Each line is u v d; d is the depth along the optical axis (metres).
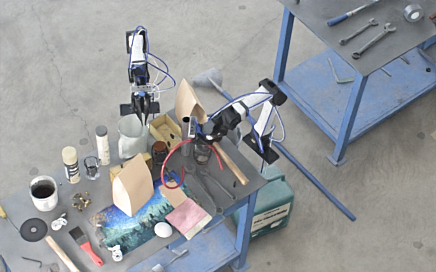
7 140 4.569
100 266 3.147
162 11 5.346
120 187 3.220
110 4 5.366
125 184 3.158
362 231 4.296
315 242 4.237
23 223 3.254
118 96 4.834
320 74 4.793
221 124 3.161
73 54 5.044
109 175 3.438
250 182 3.455
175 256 3.932
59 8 5.317
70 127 4.658
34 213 3.290
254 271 4.104
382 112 4.622
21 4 5.326
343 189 4.473
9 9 5.289
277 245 4.213
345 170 4.560
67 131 4.637
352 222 4.331
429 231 4.316
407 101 4.695
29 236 3.215
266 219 4.098
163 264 3.898
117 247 3.169
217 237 4.016
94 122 4.692
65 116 4.710
